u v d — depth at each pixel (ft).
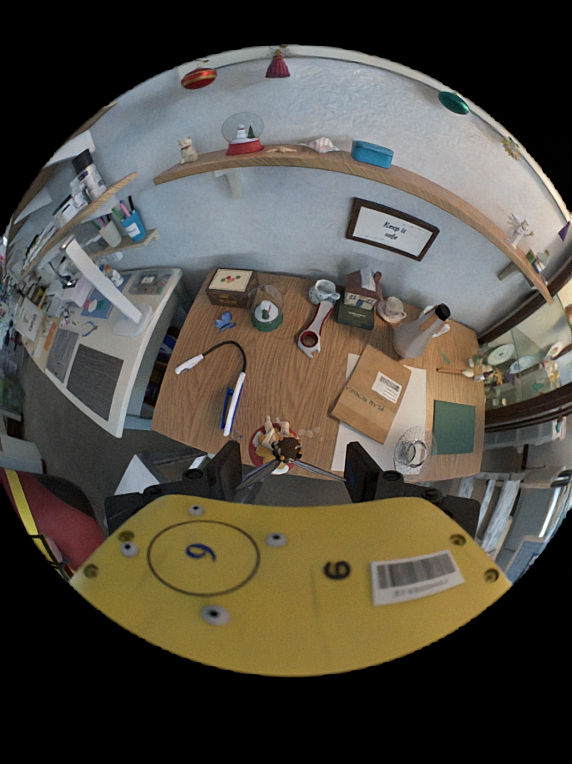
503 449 3.276
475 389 1.469
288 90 0.272
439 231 0.917
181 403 1.408
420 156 0.507
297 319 1.667
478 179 0.401
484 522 2.442
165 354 3.161
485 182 0.380
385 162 0.517
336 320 1.665
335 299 1.724
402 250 1.226
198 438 1.324
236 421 1.380
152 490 0.188
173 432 1.327
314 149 0.568
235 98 0.306
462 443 1.281
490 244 0.778
